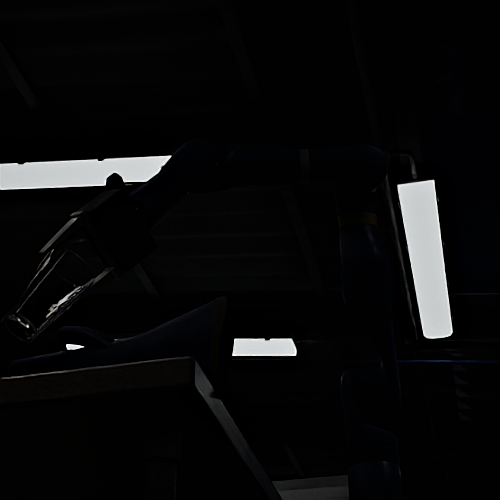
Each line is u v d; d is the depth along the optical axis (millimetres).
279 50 3668
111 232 1667
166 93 3949
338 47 3618
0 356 6138
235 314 5350
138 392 1039
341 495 5627
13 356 6318
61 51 3781
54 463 1205
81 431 1122
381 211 4529
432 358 5766
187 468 1227
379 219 4554
